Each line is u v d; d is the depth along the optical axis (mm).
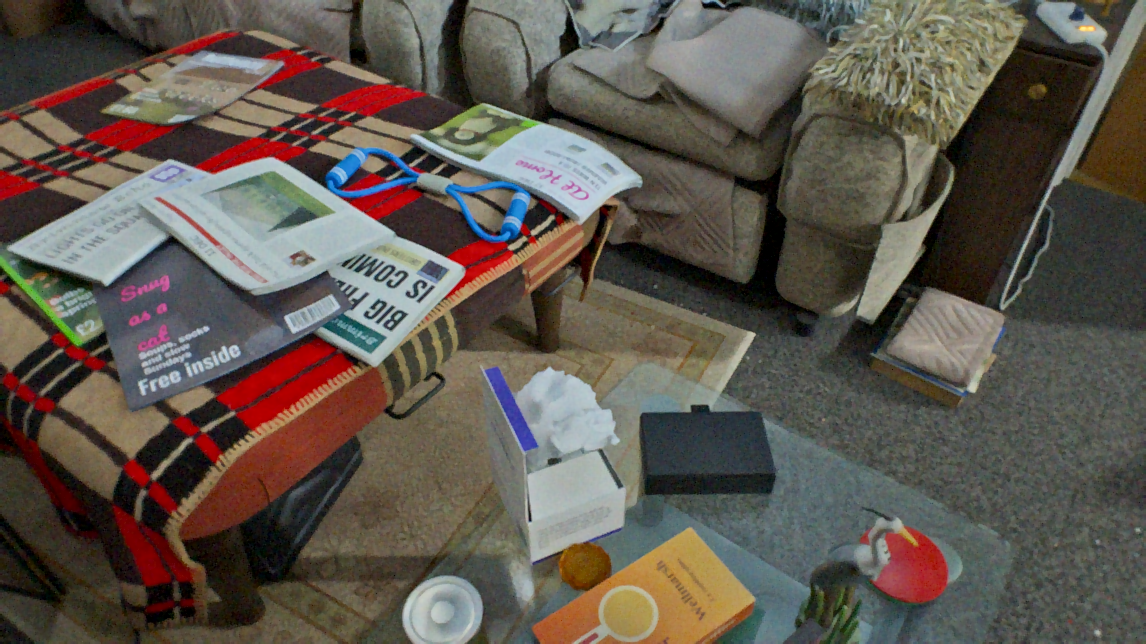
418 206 1228
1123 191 2102
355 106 1479
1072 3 1453
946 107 1190
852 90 1229
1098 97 1952
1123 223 1998
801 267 1607
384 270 1088
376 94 1516
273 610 1230
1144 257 1893
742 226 1602
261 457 922
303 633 1202
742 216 1587
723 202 1584
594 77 1659
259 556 1205
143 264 1083
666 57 1495
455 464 1438
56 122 1441
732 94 1450
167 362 963
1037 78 1412
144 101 1486
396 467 1434
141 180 1261
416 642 706
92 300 1056
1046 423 1510
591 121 1688
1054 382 1589
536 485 795
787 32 1630
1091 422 1511
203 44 1700
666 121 1568
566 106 1709
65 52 2830
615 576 808
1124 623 1211
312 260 1056
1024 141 1496
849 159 1358
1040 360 1636
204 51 1655
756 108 1435
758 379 1601
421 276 1087
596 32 1764
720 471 893
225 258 1051
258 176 1213
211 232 1086
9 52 2834
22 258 1106
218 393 939
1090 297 1784
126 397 923
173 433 895
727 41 1605
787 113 1527
